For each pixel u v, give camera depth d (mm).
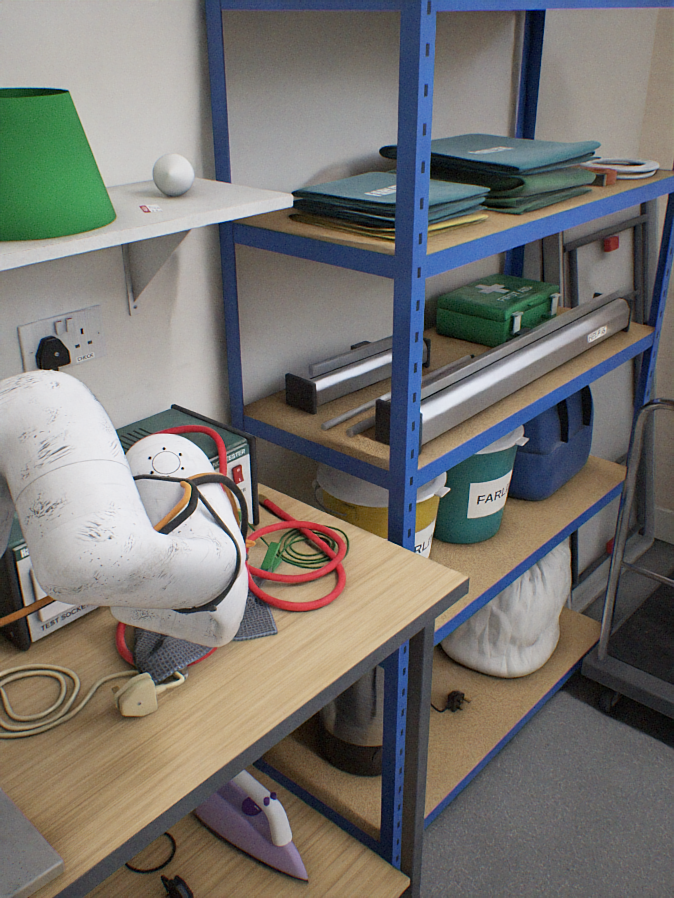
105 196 1153
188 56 1429
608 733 2322
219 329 1654
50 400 640
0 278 1298
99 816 978
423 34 1173
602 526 2863
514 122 2195
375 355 1795
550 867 1963
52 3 1237
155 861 1686
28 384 644
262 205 1291
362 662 1213
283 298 1759
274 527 1462
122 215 1199
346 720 1975
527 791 2152
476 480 1896
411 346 1363
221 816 1713
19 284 1323
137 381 1544
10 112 1039
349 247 1376
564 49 2270
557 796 2138
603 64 2442
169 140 1449
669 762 2233
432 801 1975
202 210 1227
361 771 2029
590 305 1967
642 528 3073
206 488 727
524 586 2224
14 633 1216
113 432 664
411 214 1275
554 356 1838
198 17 1422
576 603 2796
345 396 1767
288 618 1292
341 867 1674
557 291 2140
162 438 745
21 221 1064
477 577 1872
